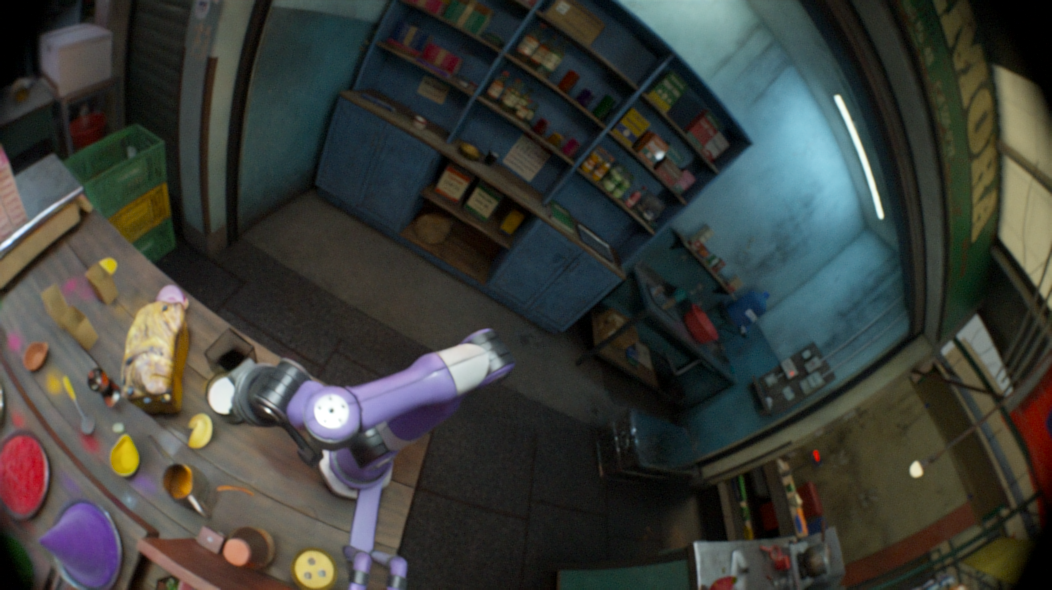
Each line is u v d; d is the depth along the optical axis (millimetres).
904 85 327
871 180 1174
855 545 1686
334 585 359
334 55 1120
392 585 243
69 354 185
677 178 1674
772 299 2389
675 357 3046
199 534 247
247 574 251
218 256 1151
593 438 2044
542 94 1624
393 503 529
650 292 2152
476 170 1661
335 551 402
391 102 1641
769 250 2078
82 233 259
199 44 446
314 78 1117
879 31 271
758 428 2062
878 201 1238
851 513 1978
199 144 706
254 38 605
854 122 1009
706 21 1137
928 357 981
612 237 2237
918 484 1328
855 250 1763
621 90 1541
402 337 1646
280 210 1576
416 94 1664
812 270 2102
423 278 2027
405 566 270
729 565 783
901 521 1307
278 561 327
